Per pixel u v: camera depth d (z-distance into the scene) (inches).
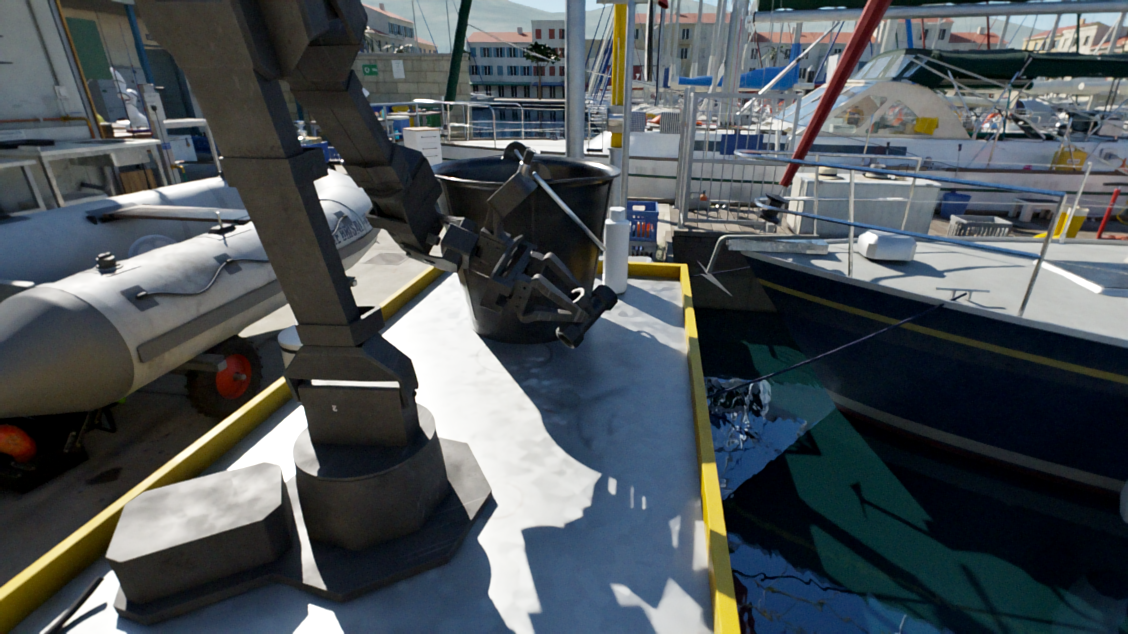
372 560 17.41
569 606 16.41
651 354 32.25
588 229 29.68
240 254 77.09
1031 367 104.19
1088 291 115.87
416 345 32.97
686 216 213.67
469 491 20.46
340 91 15.28
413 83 486.50
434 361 31.07
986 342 106.08
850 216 112.34
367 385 17.72
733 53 306.70
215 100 11.79
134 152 158.71
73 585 16.87
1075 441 109.20
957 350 110.55
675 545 18.67
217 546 16.29
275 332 118.87
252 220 13.71
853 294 117.30
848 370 132.28
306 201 13.49
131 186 176.36
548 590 16.92
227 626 15.66
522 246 26.03
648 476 22.00
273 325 122.35
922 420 127.41
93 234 93.26
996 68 253.89
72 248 89.58
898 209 191.54
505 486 21.34
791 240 130.30
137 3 11.34
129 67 379.21
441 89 485.37
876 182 189.42
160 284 64.82
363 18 13.74
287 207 13.42
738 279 207.16
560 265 25.19
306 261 14.45
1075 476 115.22
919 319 111.35
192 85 11.61
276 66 11.87
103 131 175.95
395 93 492.15
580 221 28.89
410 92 490.03
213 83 11.56
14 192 146.48
